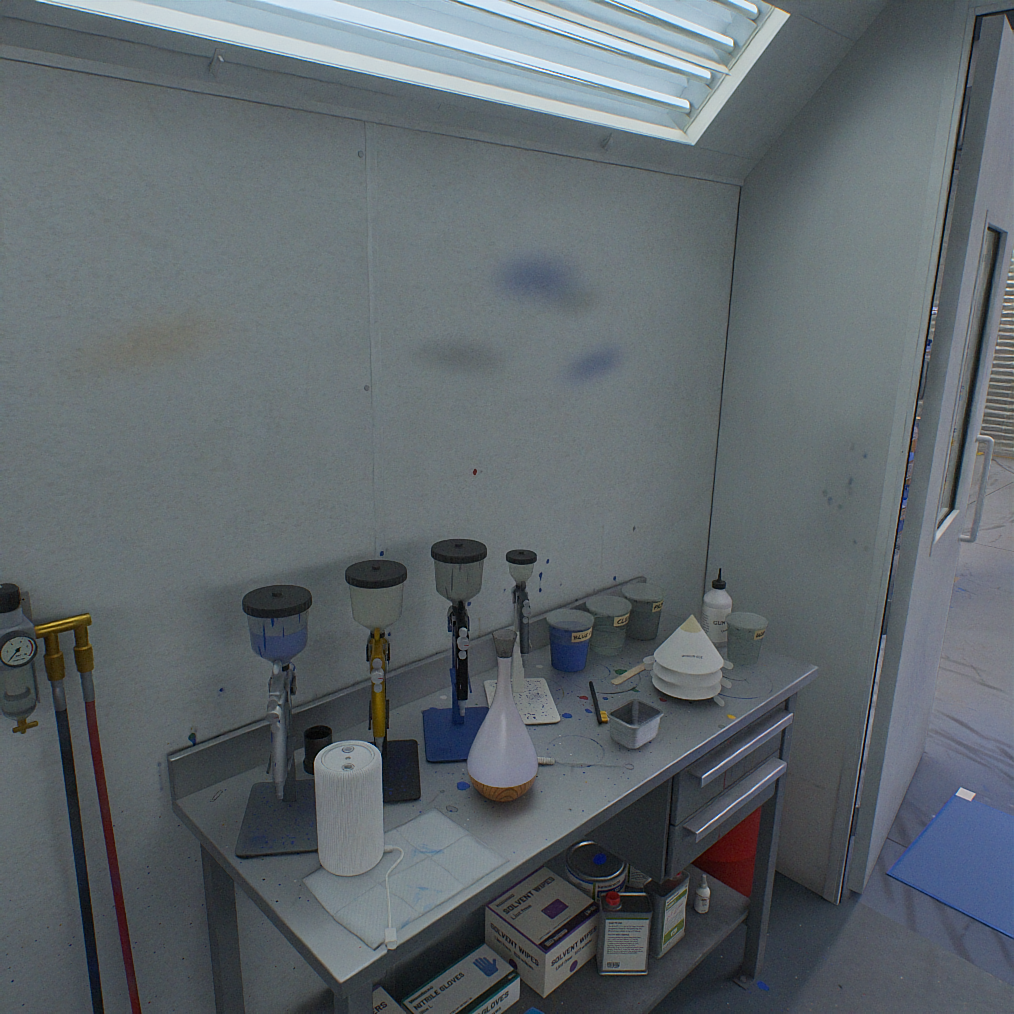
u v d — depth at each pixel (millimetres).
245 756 1482
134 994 1396
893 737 2413
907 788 2973
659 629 2136
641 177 1963
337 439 1519
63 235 1138
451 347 1663
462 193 1602
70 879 1336
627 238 1973
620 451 2129
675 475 2332
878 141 1986
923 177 1928
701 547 2515
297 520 1495
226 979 1491
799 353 2222
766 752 1914
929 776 3080
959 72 1836
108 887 1386
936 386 2058
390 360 1565
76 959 1372
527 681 1831
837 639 2286
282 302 1386
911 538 2167
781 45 1845
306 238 1393
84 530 1239
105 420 1227
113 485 1255
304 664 1572
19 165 1085
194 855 1490
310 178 1375
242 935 1602
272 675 1349
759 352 2306
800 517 2303
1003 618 4571
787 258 2200
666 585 2420
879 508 2138
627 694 1797
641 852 1737
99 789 1275
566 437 1968
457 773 1498
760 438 2349
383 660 1401
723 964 2211
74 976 1376
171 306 1260
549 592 2045
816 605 2314
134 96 1164
